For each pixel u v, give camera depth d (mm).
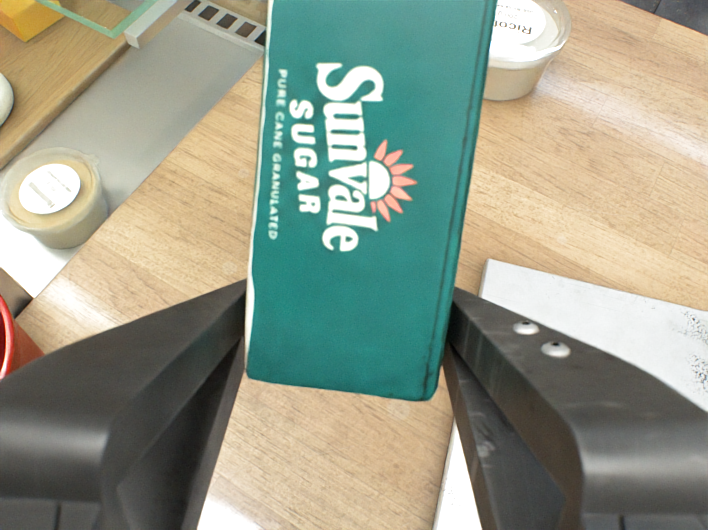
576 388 83
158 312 112
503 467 109
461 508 347
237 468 368
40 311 414
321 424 381
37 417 72
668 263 438
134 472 107
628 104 509
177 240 441
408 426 381
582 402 79
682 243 446
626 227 452
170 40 781
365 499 361
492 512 104
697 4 1939
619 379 86
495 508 104
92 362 87
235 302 123
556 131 494
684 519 70
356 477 366
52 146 698
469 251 441
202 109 727
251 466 369
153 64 760
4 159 676
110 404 75
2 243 638
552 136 492
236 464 369
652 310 407
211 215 452
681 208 461
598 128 496
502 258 438
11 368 250
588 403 79
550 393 82
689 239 448
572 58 533
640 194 466
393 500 361
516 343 101
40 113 701
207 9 790
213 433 115
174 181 465
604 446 71
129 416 76
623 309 407
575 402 79
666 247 445
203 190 462
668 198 465
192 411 117
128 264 432
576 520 72
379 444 376
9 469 70
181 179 466
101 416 73
